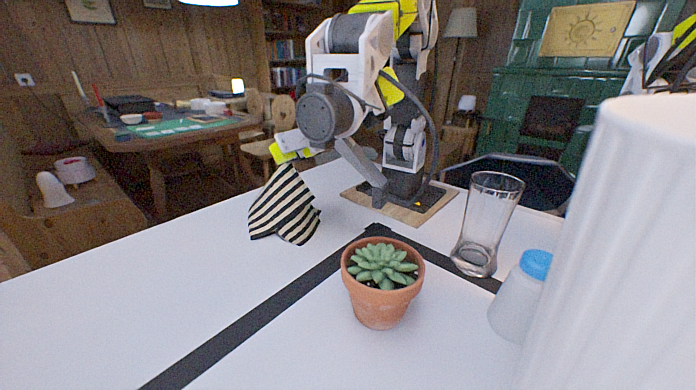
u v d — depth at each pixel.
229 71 3.369
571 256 0.152
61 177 1.568
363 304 0.311
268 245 0.490
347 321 0.351
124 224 1.232
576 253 0.149
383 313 0.309
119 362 0.304
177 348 0.319
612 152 0.125
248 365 0.301
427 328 0.341
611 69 2.102
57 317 0.357
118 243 0.496
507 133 2.676
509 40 3.064
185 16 2.856
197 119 1.818
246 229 0.535
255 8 3.168
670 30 1.854
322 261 0.451
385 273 0.313
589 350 0.135
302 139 0.398
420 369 0.297
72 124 2.506
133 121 1.708
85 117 1.933
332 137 0.313
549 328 0.173
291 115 2.319
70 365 0.301
